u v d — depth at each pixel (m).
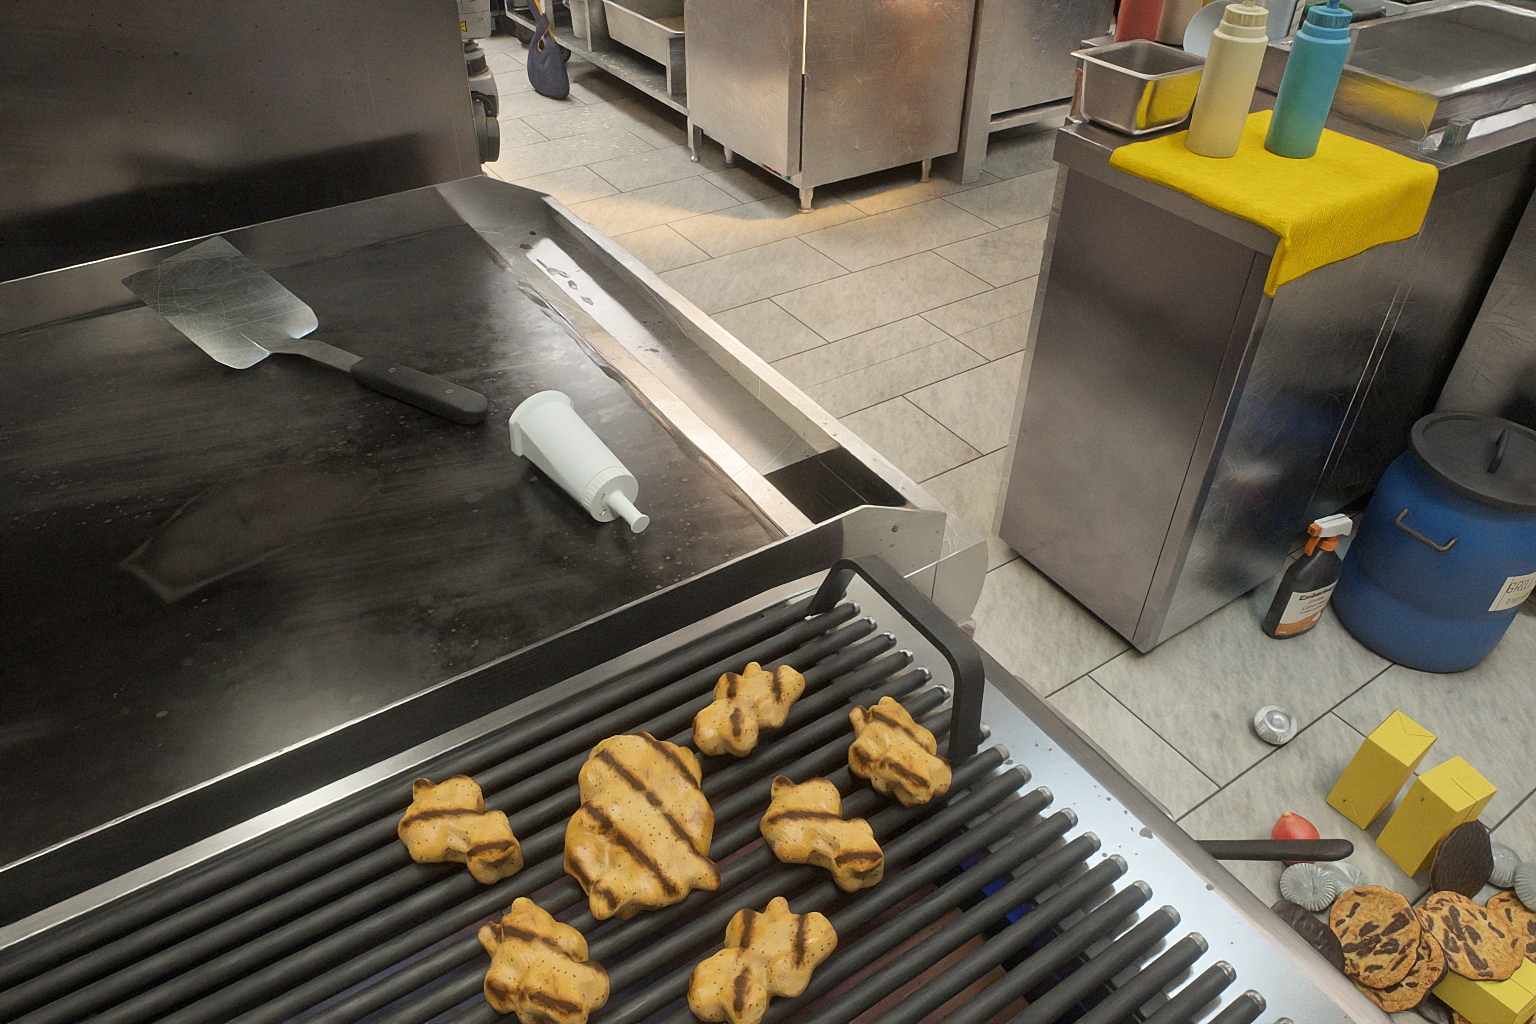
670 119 4.174
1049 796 0.484
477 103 2.120
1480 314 1.886
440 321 0.919
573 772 0.493
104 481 0.736
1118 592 1.893
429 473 0.748
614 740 0.472
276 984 0.411
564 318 0.925
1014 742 0.528
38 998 0.404
